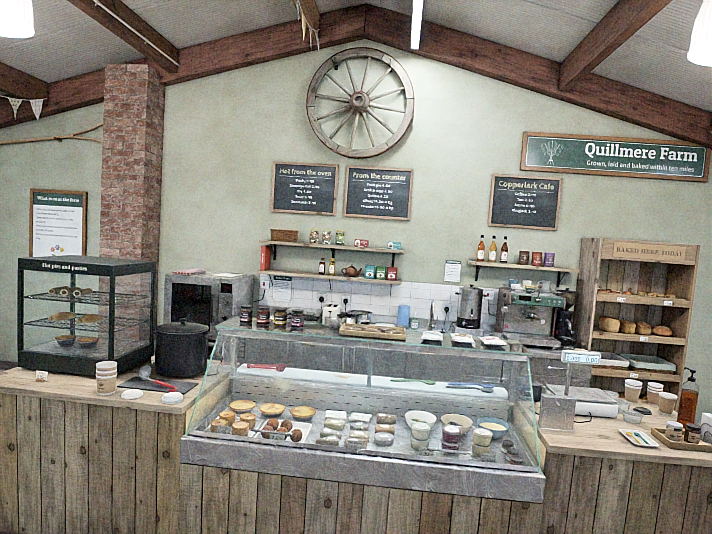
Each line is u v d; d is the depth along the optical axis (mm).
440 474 2023
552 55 4068
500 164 4382
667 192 4264
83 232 4779
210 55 4429
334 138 4504
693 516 2018
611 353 4359
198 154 4637
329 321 2616
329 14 4299
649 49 3457
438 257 4502
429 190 4461
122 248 4433
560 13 3403
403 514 2053
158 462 2229
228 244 4681
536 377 3871
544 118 4313
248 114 4561
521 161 4332
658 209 4283
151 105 4392
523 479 1991
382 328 2543
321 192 4545
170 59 4290
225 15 4022
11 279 4931
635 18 2777
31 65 4187
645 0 2663
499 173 4389
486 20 3864
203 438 2133
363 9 4268
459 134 4395
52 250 4840
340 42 4381
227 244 4682
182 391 2359
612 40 3089
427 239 4498
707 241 4265
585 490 2053
